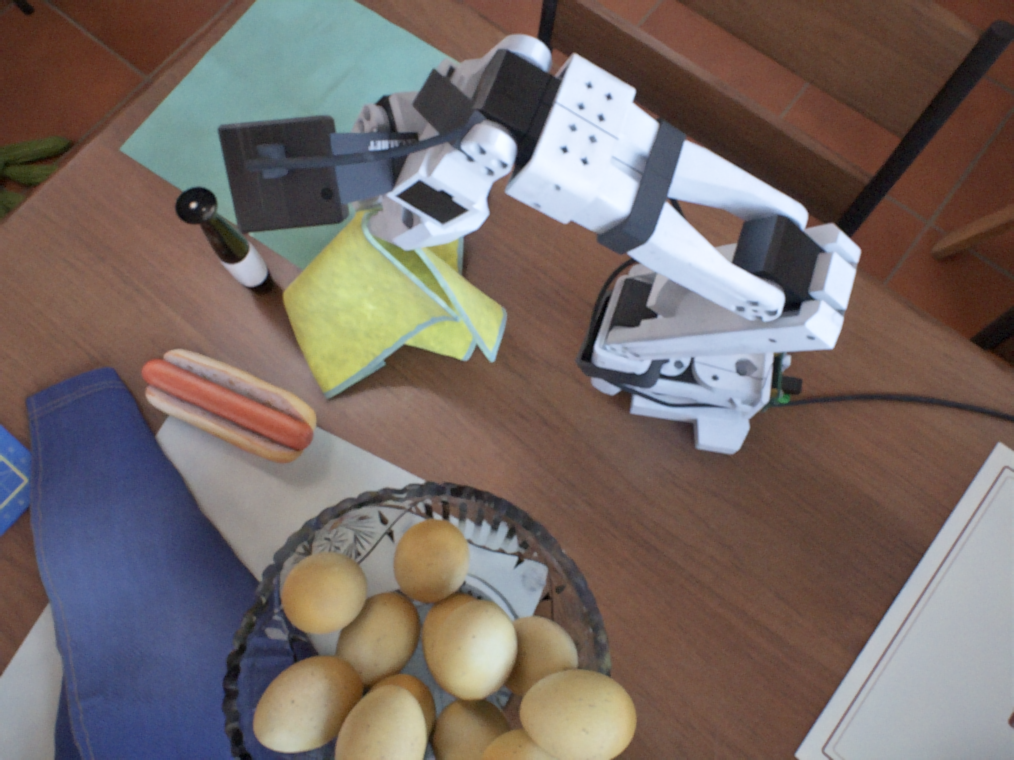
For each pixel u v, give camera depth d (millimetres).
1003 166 1474
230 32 670
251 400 550
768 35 639
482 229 619
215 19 1575
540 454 570
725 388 505
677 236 330
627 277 487
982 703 522
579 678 393
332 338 557
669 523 556
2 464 568
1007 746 515
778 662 530
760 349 389
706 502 560
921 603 539
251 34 669
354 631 443
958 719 519
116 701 503
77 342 596
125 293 606
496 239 617
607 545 552
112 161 638
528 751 386
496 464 568
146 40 1562
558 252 613
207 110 649
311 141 314
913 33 568
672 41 1554
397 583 458
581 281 607
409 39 666
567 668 418
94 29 1569
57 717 508
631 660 531
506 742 391
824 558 549
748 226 359
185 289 607
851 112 1507
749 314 357
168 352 559
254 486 565
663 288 438
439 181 322
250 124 311
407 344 594
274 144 300
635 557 550
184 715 506
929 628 535
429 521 451
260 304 603
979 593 541
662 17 1570
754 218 364
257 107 649
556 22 767
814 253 358
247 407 543
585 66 312
